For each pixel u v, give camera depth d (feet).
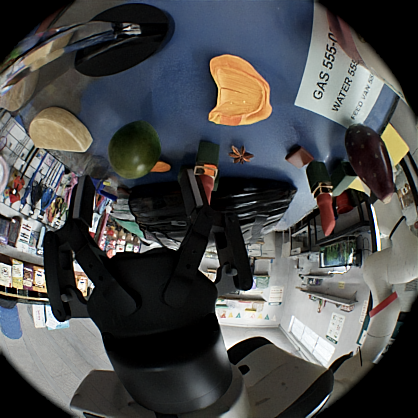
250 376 0.199
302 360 0.165
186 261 0.239
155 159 0.378
